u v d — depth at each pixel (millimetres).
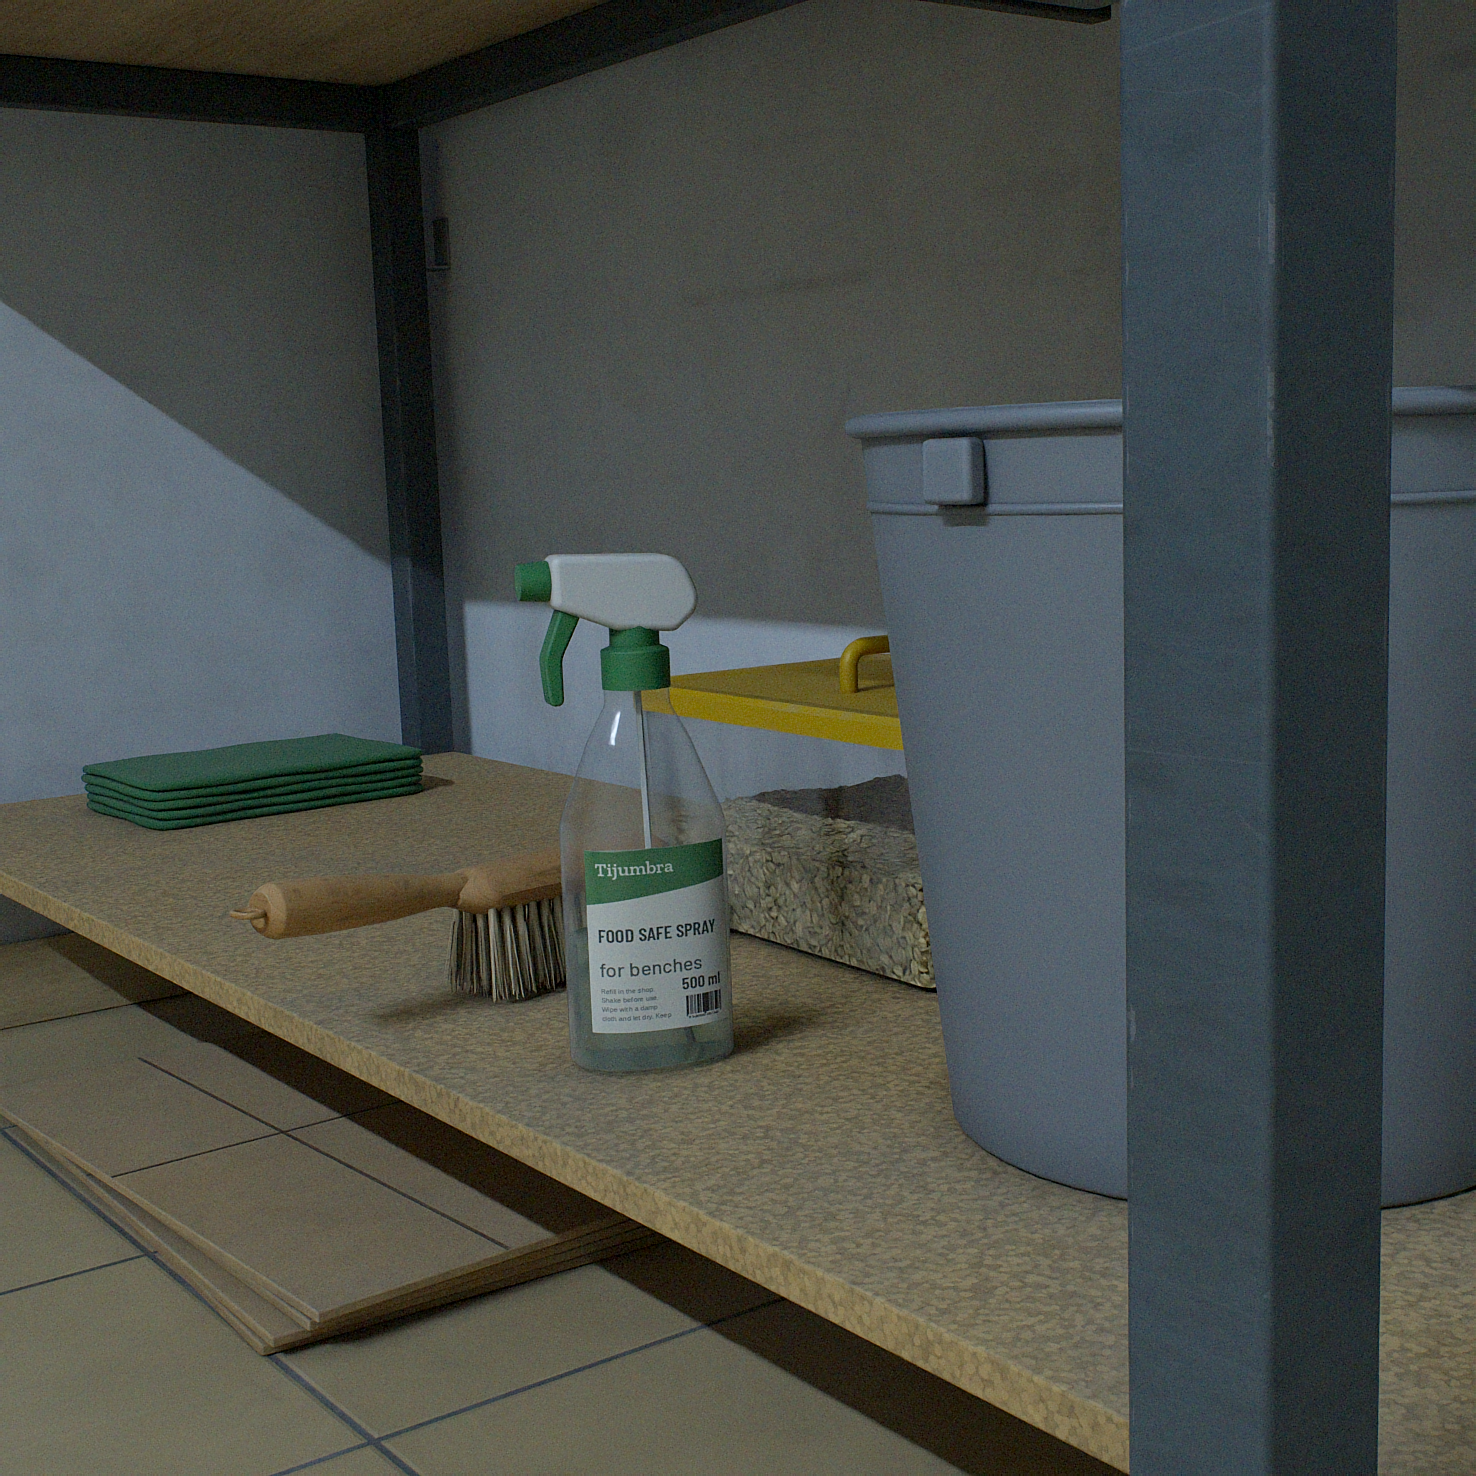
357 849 1522
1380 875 418
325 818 1664
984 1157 812
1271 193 378
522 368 1892
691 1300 1205
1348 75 386
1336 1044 415
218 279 1915
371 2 1569
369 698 2054
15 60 1713
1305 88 379
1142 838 422
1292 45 376
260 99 1845
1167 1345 434
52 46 1686
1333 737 404
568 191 1791
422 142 1996
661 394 1712
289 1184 1336
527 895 1070
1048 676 720
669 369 1698
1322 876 406
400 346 1948
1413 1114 733
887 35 1431
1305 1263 416
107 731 1895
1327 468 394
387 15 1616
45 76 1729
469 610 2032
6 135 1786
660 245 1687
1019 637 724
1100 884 728
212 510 1935
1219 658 400
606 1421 1057
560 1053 977
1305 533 392
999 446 710
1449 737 696
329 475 2003
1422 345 1111
